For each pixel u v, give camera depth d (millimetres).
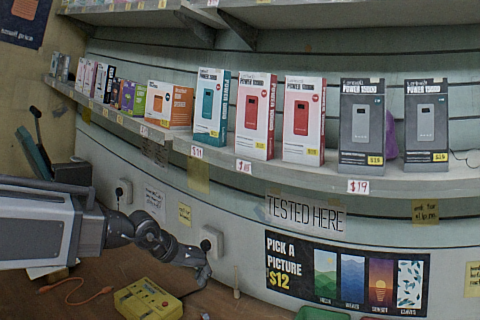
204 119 531
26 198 171
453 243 537
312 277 563
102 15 800
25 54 658
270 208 644
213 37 837
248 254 608
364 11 619
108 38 992
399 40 733
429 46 713
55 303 235
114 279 398
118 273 427
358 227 594
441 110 476
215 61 822
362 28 763
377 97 477
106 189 746
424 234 560
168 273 529
